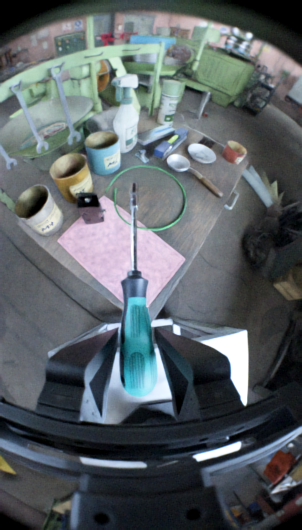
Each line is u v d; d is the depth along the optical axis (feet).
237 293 4.133
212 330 1.608
